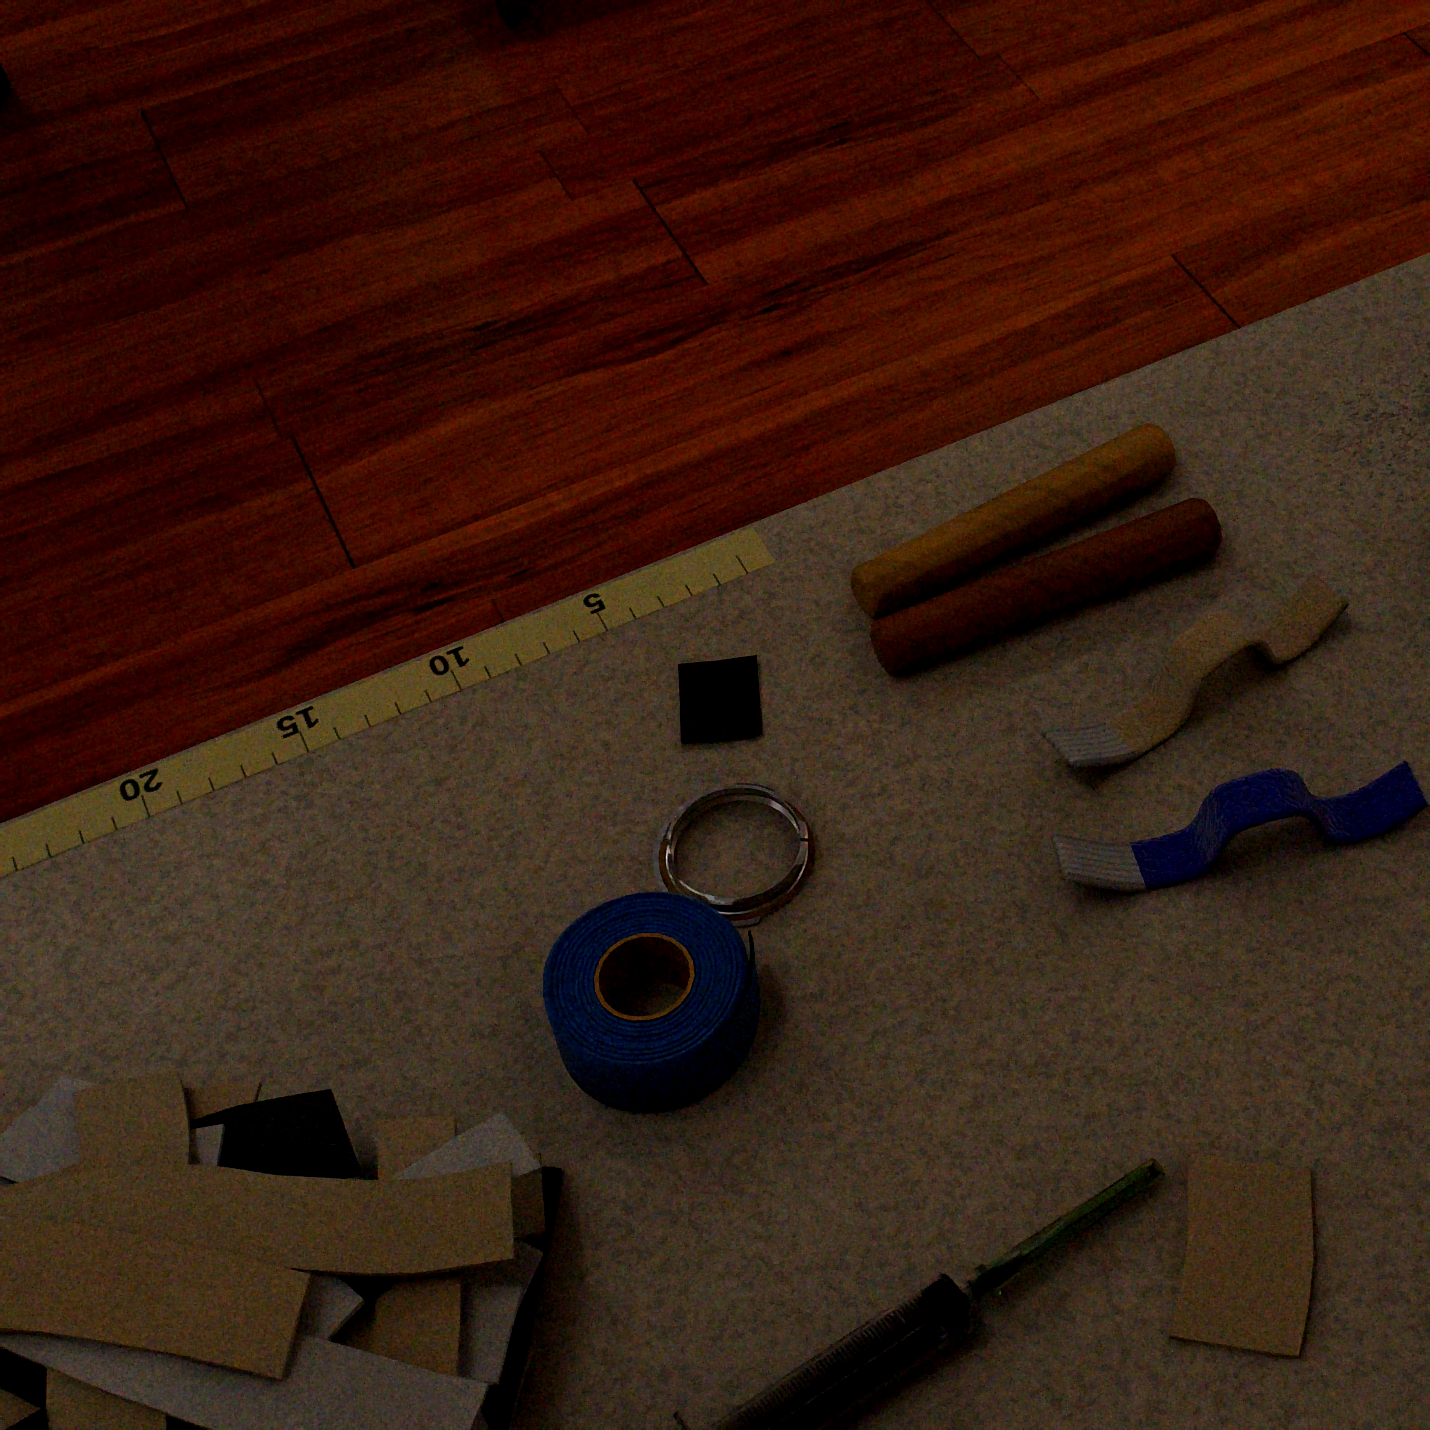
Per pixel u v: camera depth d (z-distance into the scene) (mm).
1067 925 618
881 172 2273
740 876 632
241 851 643
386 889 633
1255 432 745
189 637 1881
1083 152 2285
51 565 1941
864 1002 604
